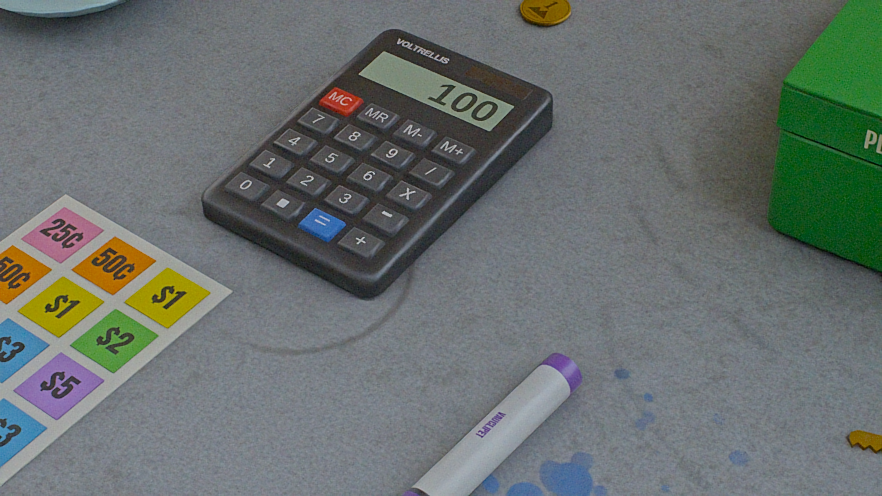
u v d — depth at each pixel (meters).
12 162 0.737
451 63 0.750
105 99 0.769
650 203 0.705
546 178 0.719
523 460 0.604
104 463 0.608
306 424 0.619
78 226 0.702
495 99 0.731
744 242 0.686
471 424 0.617
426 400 0.626
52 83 0.779
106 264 0.685
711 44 0.788
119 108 0.764
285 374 0.638
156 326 0.658
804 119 0.637
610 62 0.779
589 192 0.712
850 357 0.637
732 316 0.655
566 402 0.624
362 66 0.753
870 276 0.669
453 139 0.711
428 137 0.712
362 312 0.662
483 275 0.676
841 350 0.639
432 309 0.662
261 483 0.599
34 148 0.744
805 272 0.672
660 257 0.681
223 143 0.743
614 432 0.612
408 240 0.673
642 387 0.628
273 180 0.703
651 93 0.761
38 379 0.638
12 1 0.811
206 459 0.608
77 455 0.611
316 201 0.692
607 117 0.749
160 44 0.800
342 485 0.597
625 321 0.654
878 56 0.640
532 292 0.668
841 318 0.652
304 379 0.636
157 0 0.828
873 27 0.654
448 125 0.721
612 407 0.621
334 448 0.610
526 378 0.615
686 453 0.604
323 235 0.674
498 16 0.809
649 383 0.630
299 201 0.689
